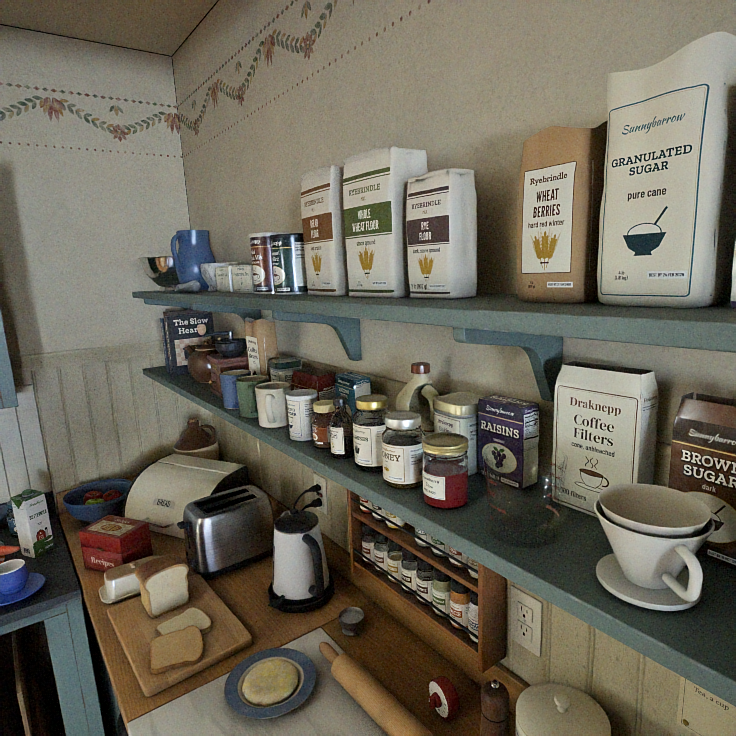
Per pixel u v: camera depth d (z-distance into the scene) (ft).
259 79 4.941
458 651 3.745
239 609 4.571
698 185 1.660
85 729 5.305
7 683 6.558
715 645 1.631
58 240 6.266
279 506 5.972
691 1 2.047
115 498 6.180
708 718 2.414
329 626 4.302
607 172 1.902
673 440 2.127
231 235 6.047
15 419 6.229
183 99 6.612
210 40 5.695
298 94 4.436
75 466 6.713
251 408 4.307
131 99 6.507
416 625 4.121
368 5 3.558
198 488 5.921
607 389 2.318
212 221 6.460
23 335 6.191
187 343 6.440
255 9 4.803
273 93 4.769
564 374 2.489
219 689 3.703
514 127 2.780
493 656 3.348
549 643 3.132
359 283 3.213
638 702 2.705
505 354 3.069
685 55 1.627
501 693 2.885
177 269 5.701
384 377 4.069
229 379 4.637
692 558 1.646
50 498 6.522
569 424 2.496
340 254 3.394
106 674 5.764
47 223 6.177
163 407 7.254
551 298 2.191
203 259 5.775
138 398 7.044
